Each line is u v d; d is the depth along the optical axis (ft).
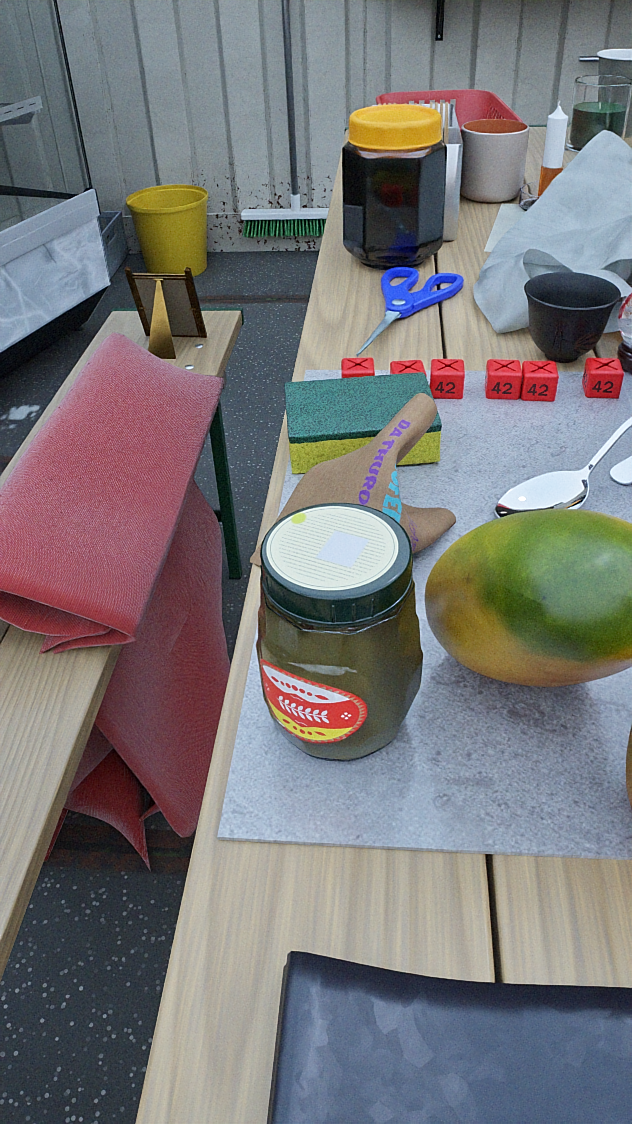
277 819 1.128
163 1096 0.874
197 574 4.237
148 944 3.517
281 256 9.855
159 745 3.528
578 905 1.021
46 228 6.984
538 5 8.152
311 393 1.828
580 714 1.244
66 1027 3.260
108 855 3.854
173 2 8.376
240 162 9.372
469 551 1.107
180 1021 0.935
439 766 1.183
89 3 8.432
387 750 1.209
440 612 1.164
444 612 1.151
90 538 2.936
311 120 9.014
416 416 1.470
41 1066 3.148
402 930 1.008
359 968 0.941
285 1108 0.814
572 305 2.163
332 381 1.864
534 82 8.619
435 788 1.155
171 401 3.711
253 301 8.831
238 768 1.195
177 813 3.462
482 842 1.087
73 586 2.707
